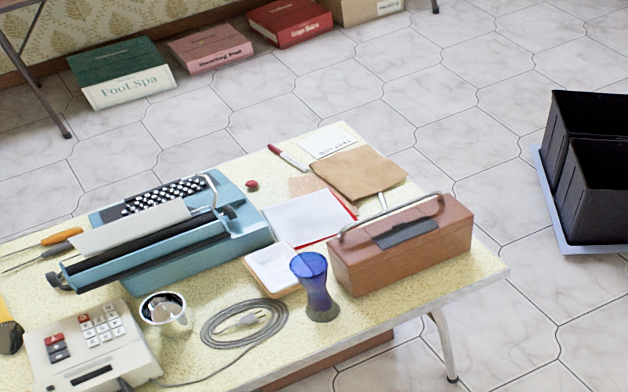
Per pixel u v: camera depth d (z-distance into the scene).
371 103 2.781
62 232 1.466
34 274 1.418
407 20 3.187
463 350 1.944
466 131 2.598
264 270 1.331
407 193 1.465
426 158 2.518
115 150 2.747
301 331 1.249
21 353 1.282
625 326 1.942
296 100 2.849
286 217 1.439
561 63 2.830
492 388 1.854
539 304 2.024
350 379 1.919
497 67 2.859
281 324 1.265
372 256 1.180
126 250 1.278
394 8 3.213
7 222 2.520
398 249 1.196
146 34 3.242
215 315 1.292
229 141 2.709
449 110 2.696
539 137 2.531
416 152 2.546
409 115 2.701
